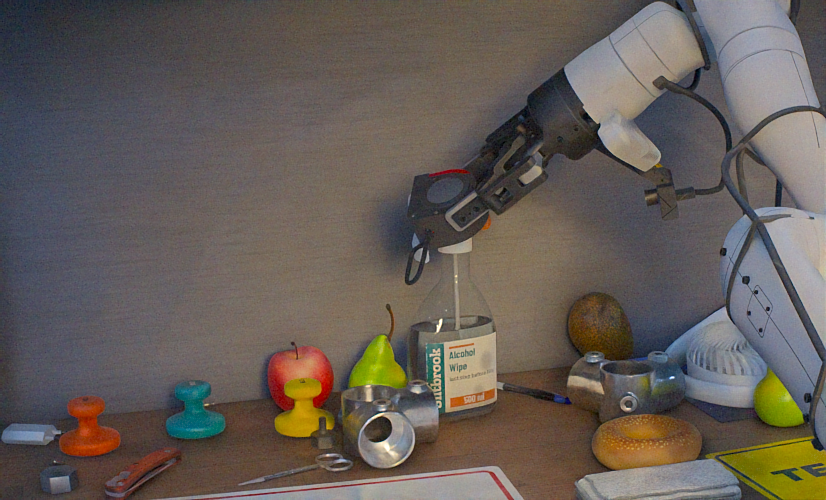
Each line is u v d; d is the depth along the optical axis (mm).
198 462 1187
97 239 1319
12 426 1256
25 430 1243
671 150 1473
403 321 1427
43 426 1255
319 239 1383
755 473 1110
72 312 1327
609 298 1433
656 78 1052
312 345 1404
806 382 728
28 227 1298
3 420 1329
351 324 1411
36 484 1134
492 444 1215
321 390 1309
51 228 1304
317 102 1353
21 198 1290
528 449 1198
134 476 1120
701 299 1522
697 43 1044
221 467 1172
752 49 944
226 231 1354
